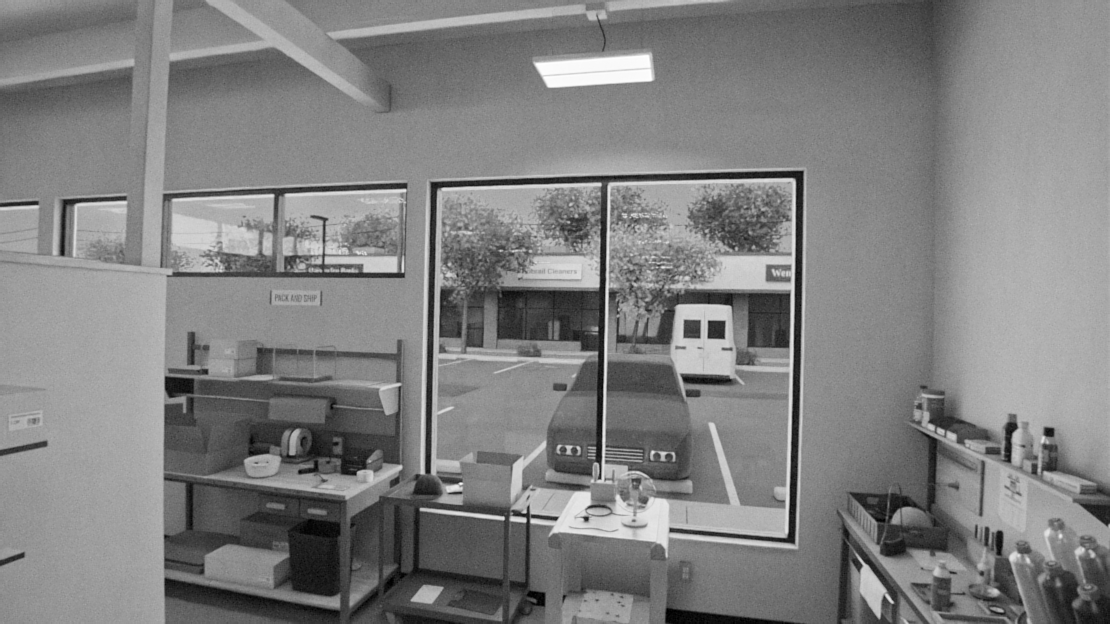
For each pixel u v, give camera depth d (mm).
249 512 4254
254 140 4279
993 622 1988
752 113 3471
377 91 3833
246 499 4261
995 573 2325
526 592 3577
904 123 3276
